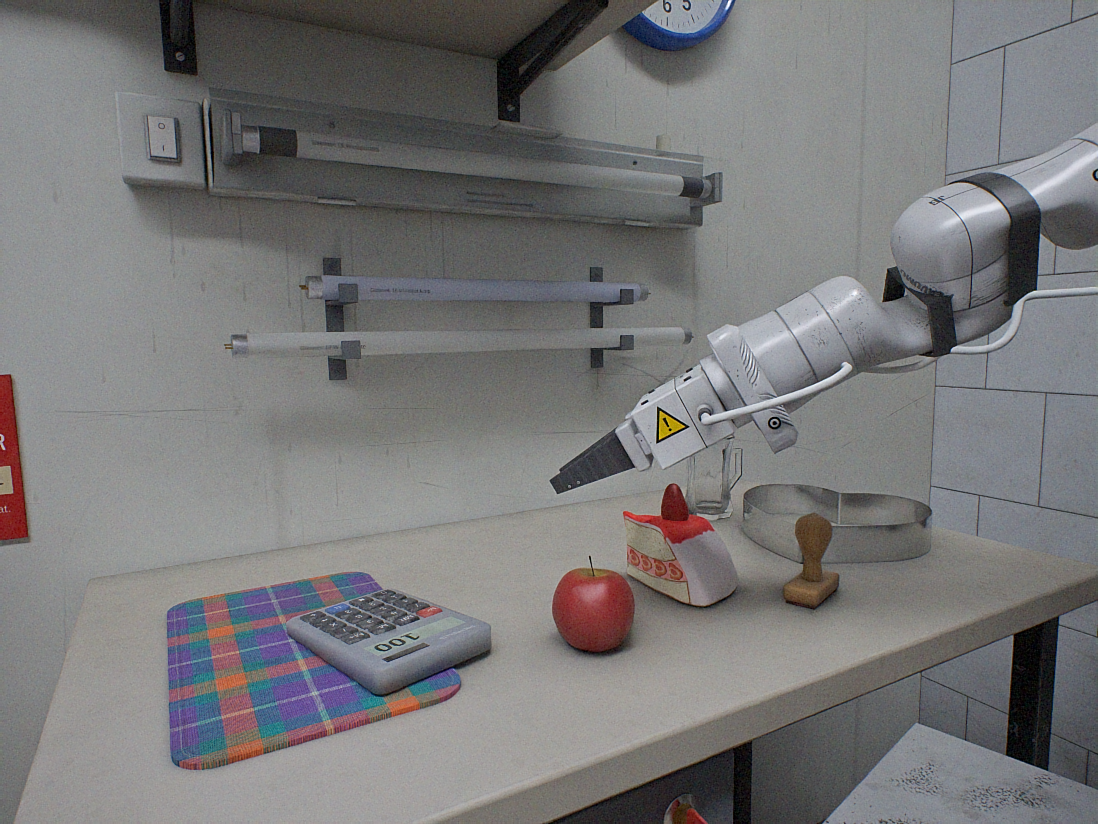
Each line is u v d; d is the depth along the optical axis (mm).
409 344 776
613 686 473
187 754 397
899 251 463
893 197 1263
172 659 515
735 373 447
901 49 1235
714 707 445
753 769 1225
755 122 1086
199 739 412
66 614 704
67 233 675
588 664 505
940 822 372
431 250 853
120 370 707
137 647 545
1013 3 1204
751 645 531
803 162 1145
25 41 646
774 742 1245
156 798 366
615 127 964
